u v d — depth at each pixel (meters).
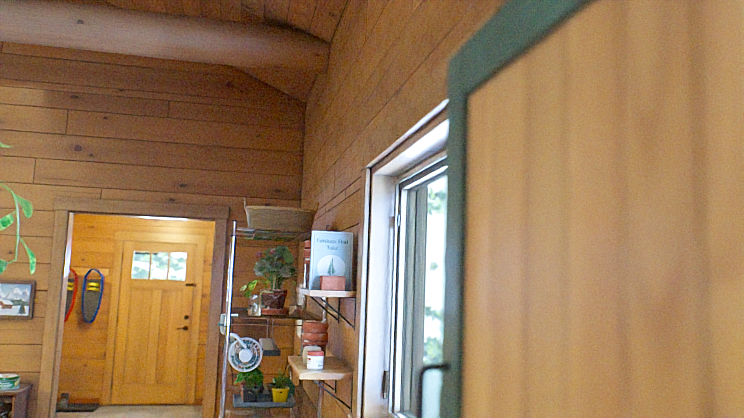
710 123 0.347
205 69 4.900
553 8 0.521
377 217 2.296
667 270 0.374
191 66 4.881
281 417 2.884
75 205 4.582
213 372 4.654
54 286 4.499
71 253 7.995
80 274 7.971
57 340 4.478
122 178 4.688
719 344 0.331
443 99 1.450
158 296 8.150
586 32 0.481
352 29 2.980
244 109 4.928
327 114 3.686
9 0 3.419
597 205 0.451
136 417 7.293
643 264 0.396
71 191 4.606
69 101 4.671
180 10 4.298
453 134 0.750
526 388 0.541
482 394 0.634
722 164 0.336
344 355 2.644
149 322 8.106
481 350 0.644
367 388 2.222
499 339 0.602
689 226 0.358
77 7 3.487
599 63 0.460
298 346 4.481
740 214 0.322
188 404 8.064
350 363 2.501
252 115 4.935
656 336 0.380
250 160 4.894
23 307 4.447
